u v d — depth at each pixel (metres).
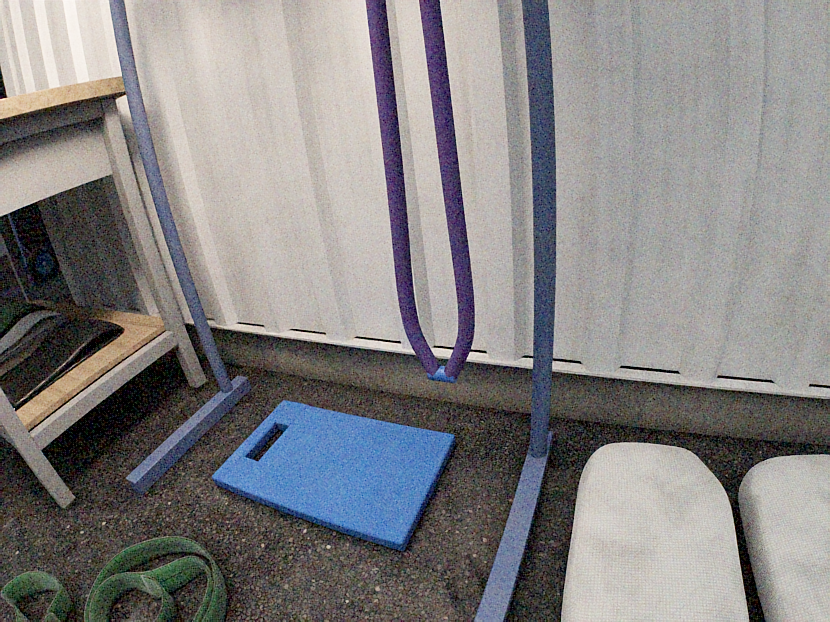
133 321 1.136
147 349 1.012
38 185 0.712
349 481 0.813
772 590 0.447
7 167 0.638
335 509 0.755
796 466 0.593
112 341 1.037
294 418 0.995
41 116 0.664
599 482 0.650
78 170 0.795
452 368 0.655
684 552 0.505
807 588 0.409
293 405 1.039
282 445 0.917
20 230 3.846
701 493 0.587
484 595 0.574
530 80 0.497
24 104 0.595
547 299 0.638
